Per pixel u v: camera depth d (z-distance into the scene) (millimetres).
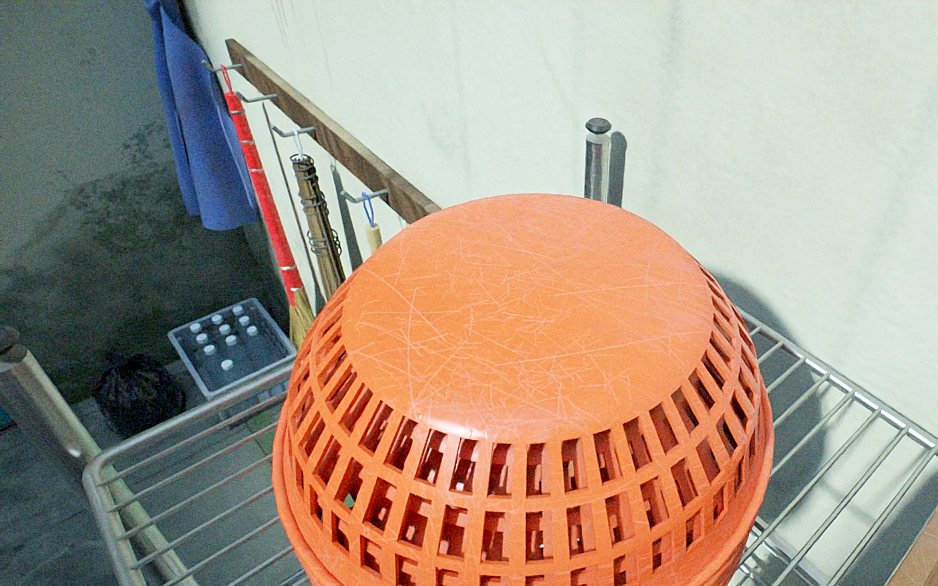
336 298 325
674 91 543
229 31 1454
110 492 410
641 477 267
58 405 365
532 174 760
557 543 255
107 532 352
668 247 355
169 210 2152
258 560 1872
